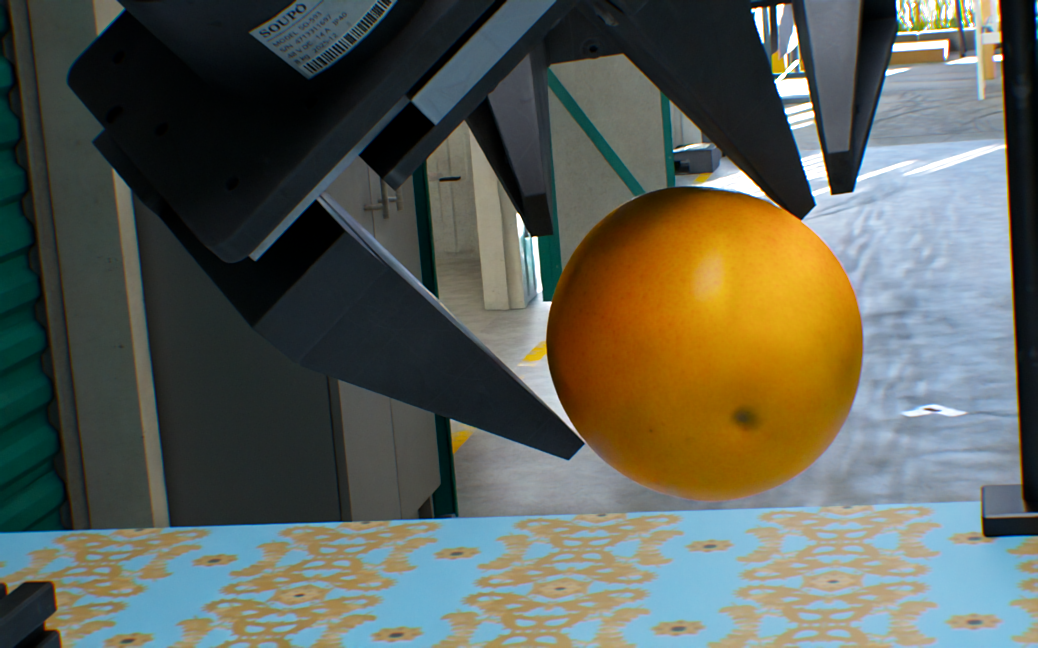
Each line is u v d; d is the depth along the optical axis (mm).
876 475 4581
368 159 422
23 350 3695
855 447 4818
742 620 1089
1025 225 1176
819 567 1162
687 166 9807
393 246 4208
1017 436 4794
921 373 5465
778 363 451
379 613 1148
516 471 4859
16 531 3639
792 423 457
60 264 3809
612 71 7018
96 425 3850
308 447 3867
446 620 1127
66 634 1157
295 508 3892
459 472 4892
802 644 1048
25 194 3745
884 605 1093
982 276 6666
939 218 7822
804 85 13172
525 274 6827
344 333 440
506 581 1183
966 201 8159
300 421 3861
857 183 8868
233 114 423
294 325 429
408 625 1124
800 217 485
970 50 14613
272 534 1312
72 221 3790
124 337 3811
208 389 3883
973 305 6244
